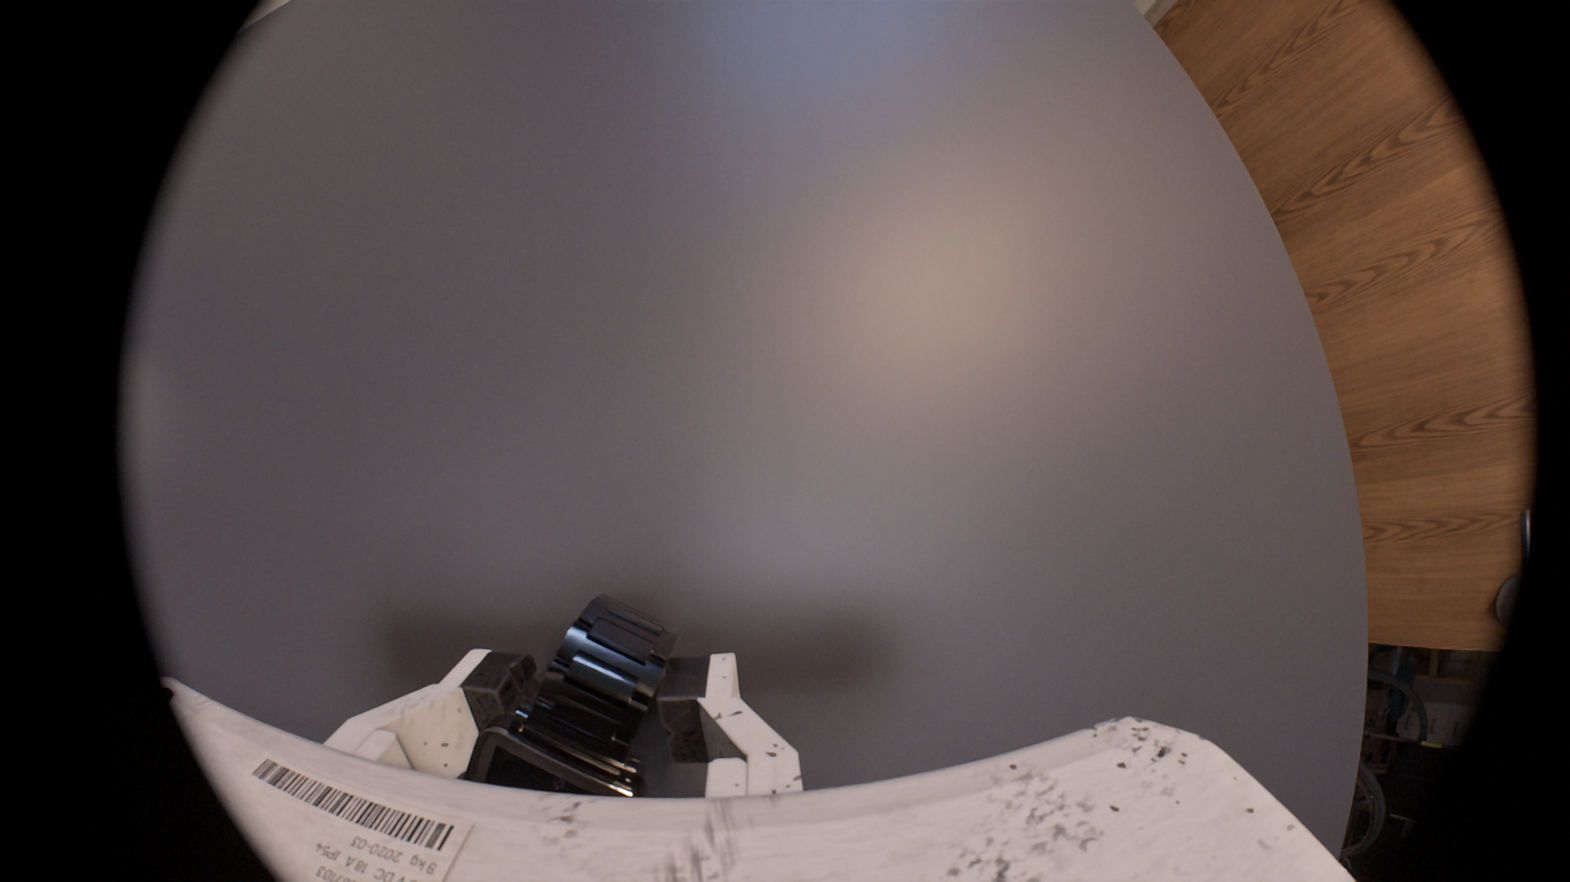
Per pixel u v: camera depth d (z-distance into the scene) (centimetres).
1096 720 13.4
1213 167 21.8
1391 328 32.7
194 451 7.9
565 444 11.5
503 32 13.2
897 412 13.7
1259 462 17.6
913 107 16.3
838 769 11.5
